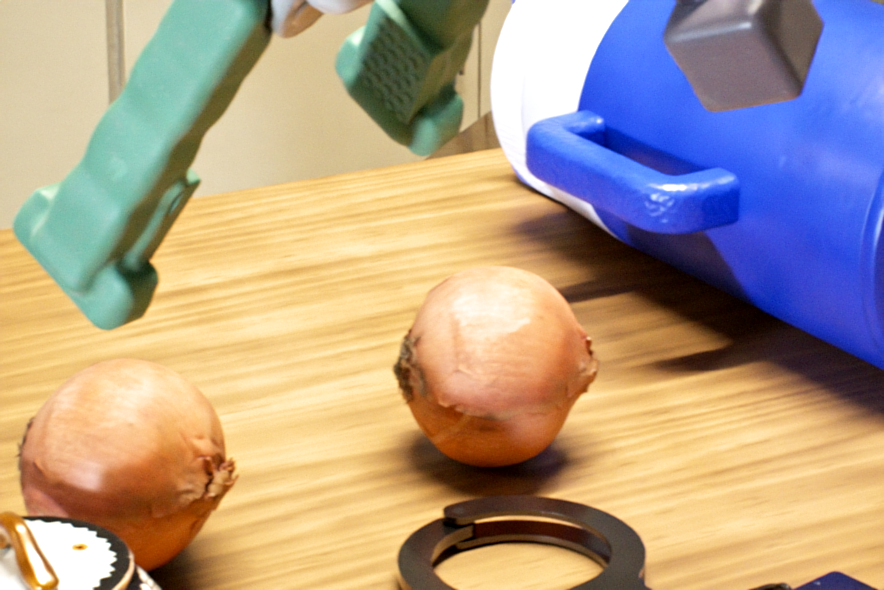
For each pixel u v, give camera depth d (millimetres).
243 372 1086
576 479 991
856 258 1015
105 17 2800
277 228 1249
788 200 1043
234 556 930
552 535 939
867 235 1008
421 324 981
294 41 2917
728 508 969
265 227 1250
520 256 1216
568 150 1096
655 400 1061
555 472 997
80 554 783
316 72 2943
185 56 546
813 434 1031
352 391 1068
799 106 1049
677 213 1055
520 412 962
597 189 1081
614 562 899
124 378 889
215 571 919
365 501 973
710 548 938
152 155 558
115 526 875
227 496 976
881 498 977
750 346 1115
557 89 1163
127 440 873
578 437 1027
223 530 949
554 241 1235
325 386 1073
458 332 964
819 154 1032
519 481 990
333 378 1081
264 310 1151
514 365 958
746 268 1083
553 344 967
